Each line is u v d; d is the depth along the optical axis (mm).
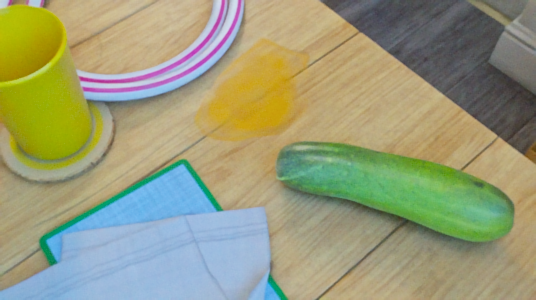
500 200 370
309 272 389
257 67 493
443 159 441
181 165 431
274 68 491
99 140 440
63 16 526
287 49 505
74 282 375
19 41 402
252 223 401
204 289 372
